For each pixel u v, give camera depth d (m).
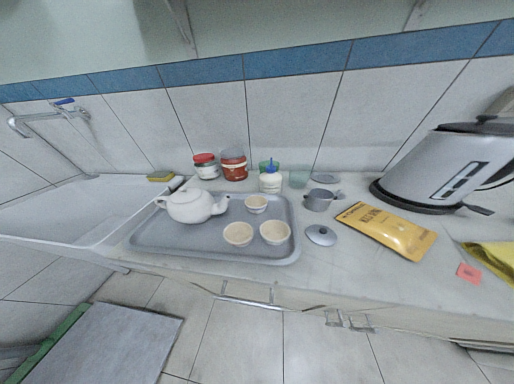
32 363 0.628
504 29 0.267
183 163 0.644
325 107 0.402
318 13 0.285
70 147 0.678
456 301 0.197
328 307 0.411
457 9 0.259
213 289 0.580
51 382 0.559
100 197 0.769
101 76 0.430
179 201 0.289
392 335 0.669
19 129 0.398
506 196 0.371
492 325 0.260
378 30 0.289
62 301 0.764
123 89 0.448
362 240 0.286
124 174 0.755
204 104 0.444
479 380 0.554
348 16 0.282
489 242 0.253
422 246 0.259
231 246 0.289
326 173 0.524
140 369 0.573
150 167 0.697
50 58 0.415
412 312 0.283
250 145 0.526
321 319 0.732
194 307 0.807
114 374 0.566
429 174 0.297
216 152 0.572
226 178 0.529
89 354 0.617
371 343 0.652
